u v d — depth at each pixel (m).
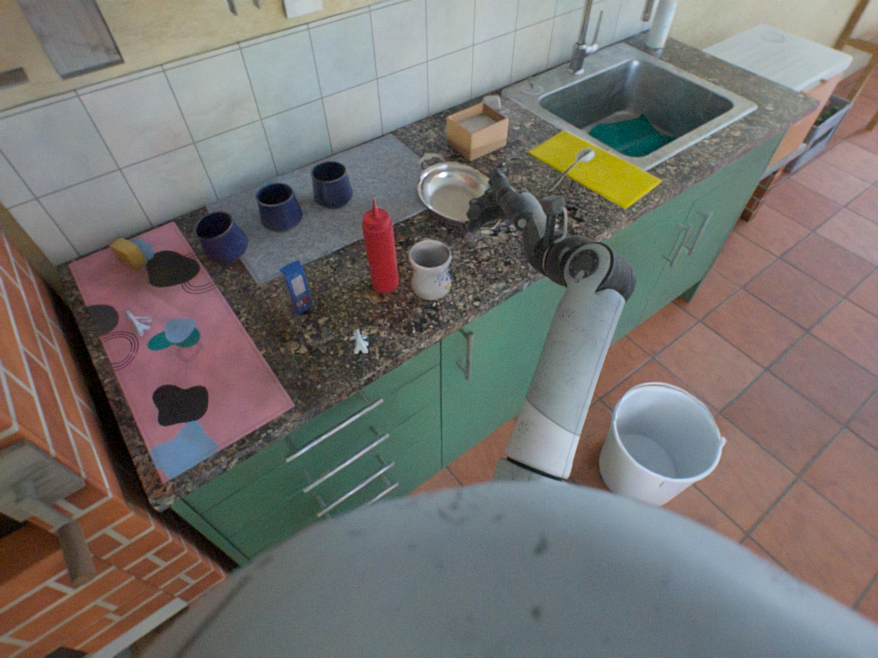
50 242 1.019
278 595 0.063
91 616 0.870
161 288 1.017
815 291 2.240
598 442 1.796
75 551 0.615
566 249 0.656
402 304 0.993
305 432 0.961
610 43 1.699
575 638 0.060
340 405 0.977
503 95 1.493
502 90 1.505
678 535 0.069
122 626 0.953
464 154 1.294
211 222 1.051
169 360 0.910
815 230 2.492
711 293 2.233
